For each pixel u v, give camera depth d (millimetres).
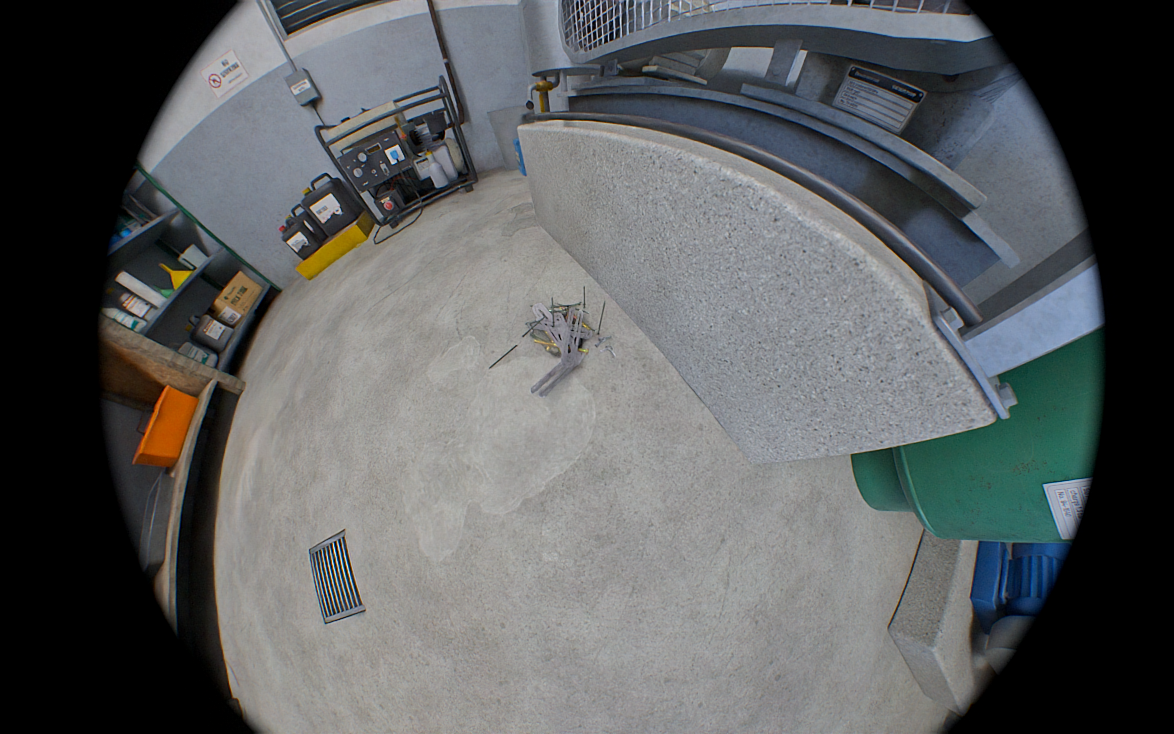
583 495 344
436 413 408
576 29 190
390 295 612
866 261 97
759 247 176
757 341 237
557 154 381
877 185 110
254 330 592
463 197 1060
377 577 220
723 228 200
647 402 429
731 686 144
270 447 296
